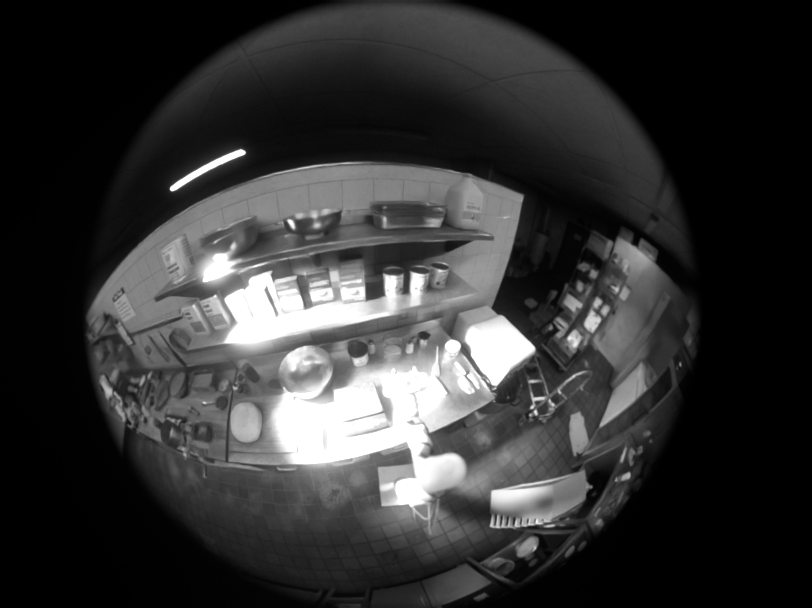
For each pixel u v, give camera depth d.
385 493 0.988
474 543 0.433
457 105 0.711
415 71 0.373
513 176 2.923
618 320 1.554
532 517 0.298
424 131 1.439
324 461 0.641
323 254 0.843
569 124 0.308
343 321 0.755
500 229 1.116
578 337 1.709
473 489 0.950
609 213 1.427
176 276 0.375
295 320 0.738
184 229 0.424
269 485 0.840
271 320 0.729
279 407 0.831
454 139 1.567
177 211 1.382
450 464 0.274
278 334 0.673
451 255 1.114
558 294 3.797
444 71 0.336
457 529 0.618
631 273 1.145
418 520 0.756
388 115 1.040
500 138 1.125
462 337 1.415
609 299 1.762
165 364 0.664
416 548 0.492
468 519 0.689
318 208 0.703
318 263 0.855
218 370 0.941
